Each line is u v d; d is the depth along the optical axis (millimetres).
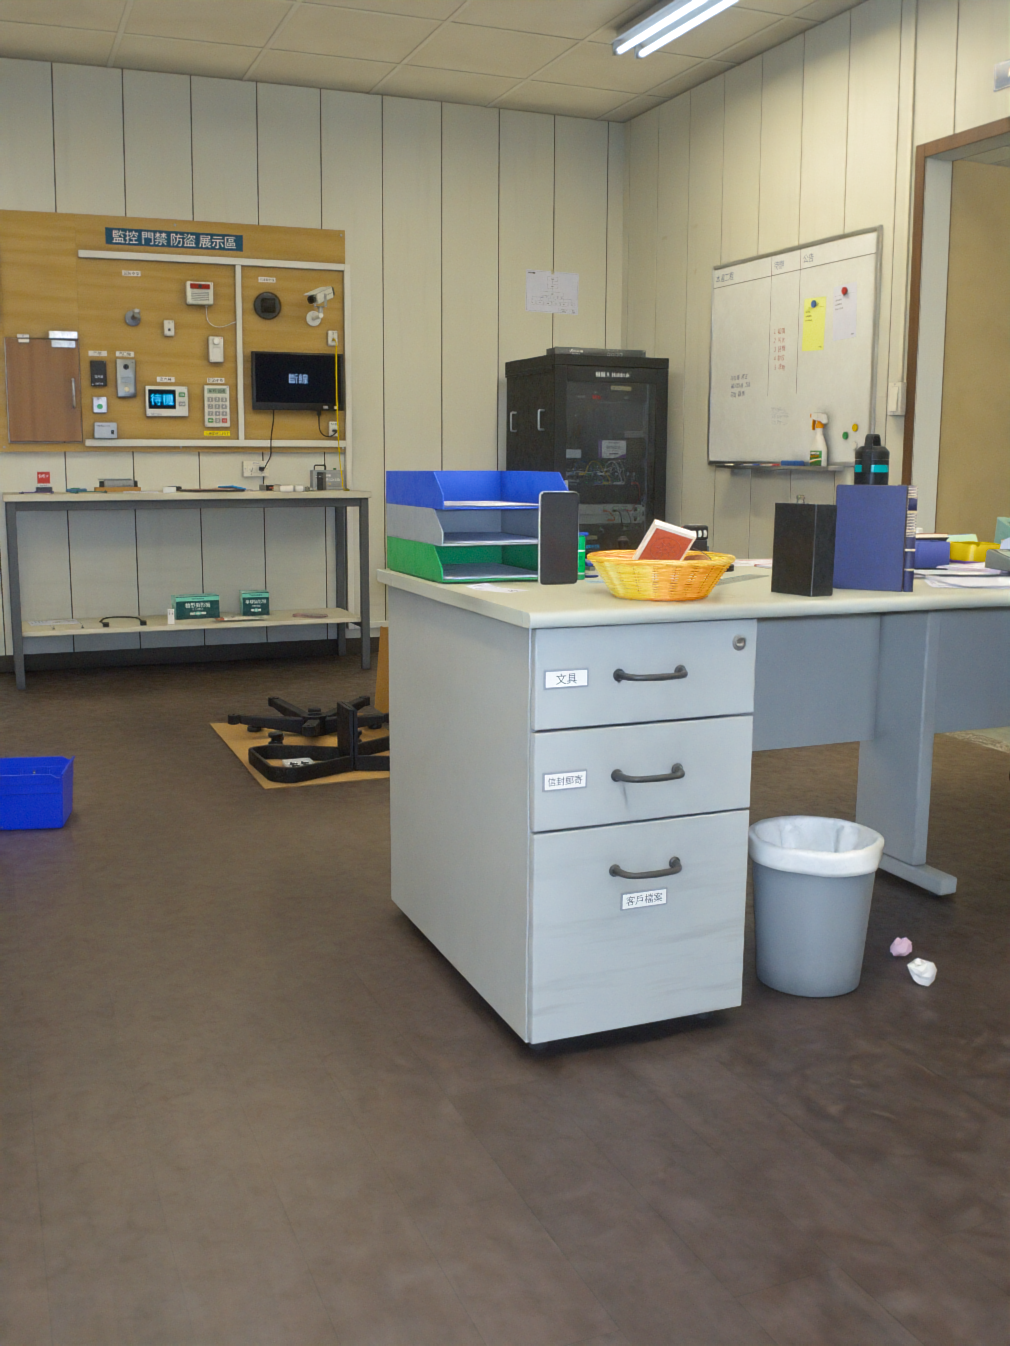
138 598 5935
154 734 4476
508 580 2387
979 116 4180
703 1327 1407
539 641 1928
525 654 1959
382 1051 2083
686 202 5961
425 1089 1957
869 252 4741
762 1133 1828
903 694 2889
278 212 5898
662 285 6220
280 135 5846
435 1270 1510
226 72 5615
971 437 4731
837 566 2266
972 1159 1752
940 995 2305
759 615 2037
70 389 5627
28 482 5670
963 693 3081
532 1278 1496
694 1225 1603
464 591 2184
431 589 2296
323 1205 1643
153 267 5700
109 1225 1590
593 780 2000
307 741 4355
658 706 2024
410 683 2509
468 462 6445
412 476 2417
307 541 6195
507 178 6290
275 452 6069
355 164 5997
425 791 2460
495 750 2101
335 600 6294
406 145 6074
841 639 2917
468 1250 1550
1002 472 4821
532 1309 1439
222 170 5774
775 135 5265
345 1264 1519
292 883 2912
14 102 5400
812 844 2453
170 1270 1502
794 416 5253
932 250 4506
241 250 5833
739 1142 1803
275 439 6030
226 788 3749
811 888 2249
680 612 1978
